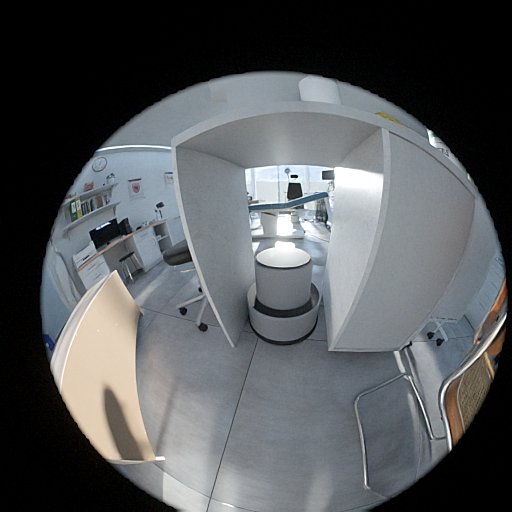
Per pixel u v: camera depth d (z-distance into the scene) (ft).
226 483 0.537
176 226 7.990
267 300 2.005
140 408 1.113
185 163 0.609
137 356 1.909
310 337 2.379
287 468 0.787
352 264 1.207
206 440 1.040
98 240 2.366
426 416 0.689
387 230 0.698
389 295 1.047
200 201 0.994
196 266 1.226
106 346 0.997
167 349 2.156
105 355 0.894
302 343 2.294
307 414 1.386
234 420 1.334
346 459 0.753
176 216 7.650
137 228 4.696
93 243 1.920
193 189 0.846
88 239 1.874
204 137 0.443
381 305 1.145
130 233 3.882
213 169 0.966
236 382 1.787
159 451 0.651
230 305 2.015
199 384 1.710
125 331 1.726
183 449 0.833
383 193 0.522
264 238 7.408
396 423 0.918
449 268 0.605
